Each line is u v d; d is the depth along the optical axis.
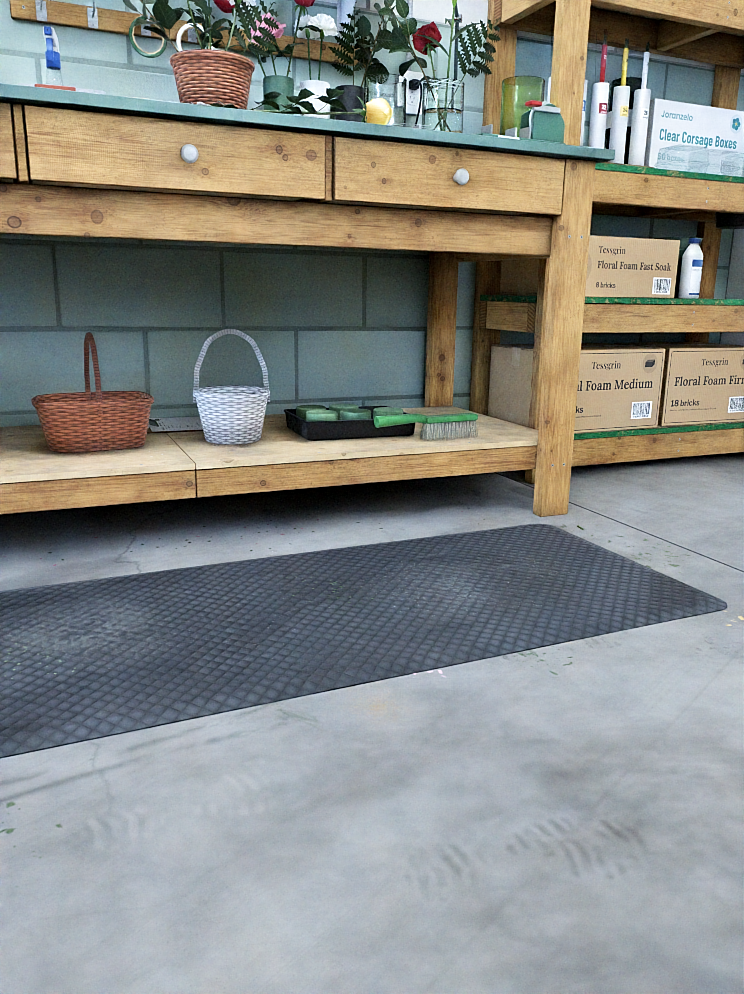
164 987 0.664
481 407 2.714
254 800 0.907
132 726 1.048
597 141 2.401
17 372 2.148
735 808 0.909
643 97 2.430
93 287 2.174
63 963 0.685
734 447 2.799
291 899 0.762
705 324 2.614
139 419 1.828
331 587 1.533
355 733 1.048
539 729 1.066
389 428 2.044
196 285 2.282
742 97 2.902
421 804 0.906
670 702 1.143
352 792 0.925
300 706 1.113
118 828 0.856
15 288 2.099
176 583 1.539
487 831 0.863
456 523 2.005
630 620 1.412
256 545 1.805
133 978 0.672
